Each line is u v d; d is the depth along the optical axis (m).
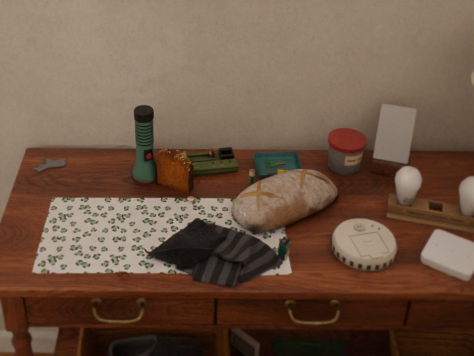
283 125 1.872
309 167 1.821
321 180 1.671
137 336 2.078
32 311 1.550
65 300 1.532
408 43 1.749
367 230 1.568
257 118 1.861
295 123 1.868
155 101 1.837
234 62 1.778
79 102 1.840
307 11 1.708
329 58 1.771
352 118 1.859
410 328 1.572
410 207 1.643
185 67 1.786
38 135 1.892
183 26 1.730
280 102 1.836
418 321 1.558
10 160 1.934
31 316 1.557
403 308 1.538
